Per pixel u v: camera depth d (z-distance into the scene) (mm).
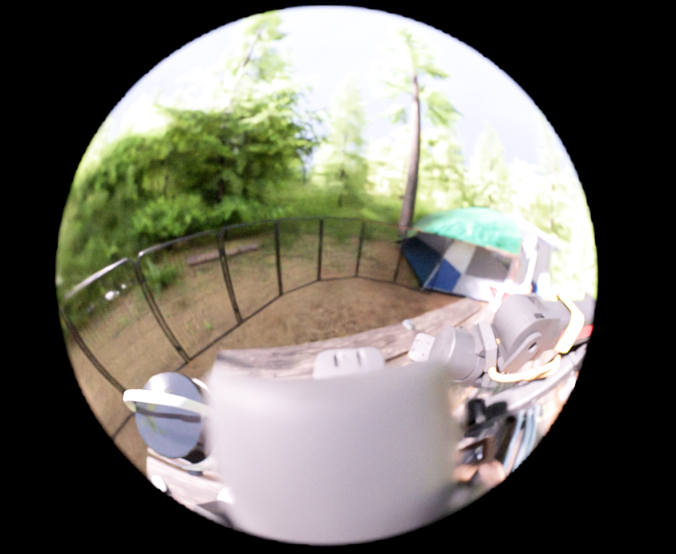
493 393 199
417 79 2435
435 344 159
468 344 111
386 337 873
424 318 1034
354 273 2780
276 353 726
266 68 1888
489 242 1583
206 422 103
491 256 1810
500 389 196
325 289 2210
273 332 1395
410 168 4982
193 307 1473
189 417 94
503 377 65
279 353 729
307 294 2040
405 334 891
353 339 858
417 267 2946
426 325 960
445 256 2095
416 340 208
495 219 1522
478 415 111
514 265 1582
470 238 1724
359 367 86
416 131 4075
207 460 61
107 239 857
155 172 1690
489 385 83
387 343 828
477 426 97
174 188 2520
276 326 1474
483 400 128
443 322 979
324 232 4617
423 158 9351
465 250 1962
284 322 1540
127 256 1285
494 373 75
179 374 145
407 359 397
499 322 98
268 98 1979
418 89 2823
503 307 98
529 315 57
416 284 2485
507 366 65
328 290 2191
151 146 1072
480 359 96
